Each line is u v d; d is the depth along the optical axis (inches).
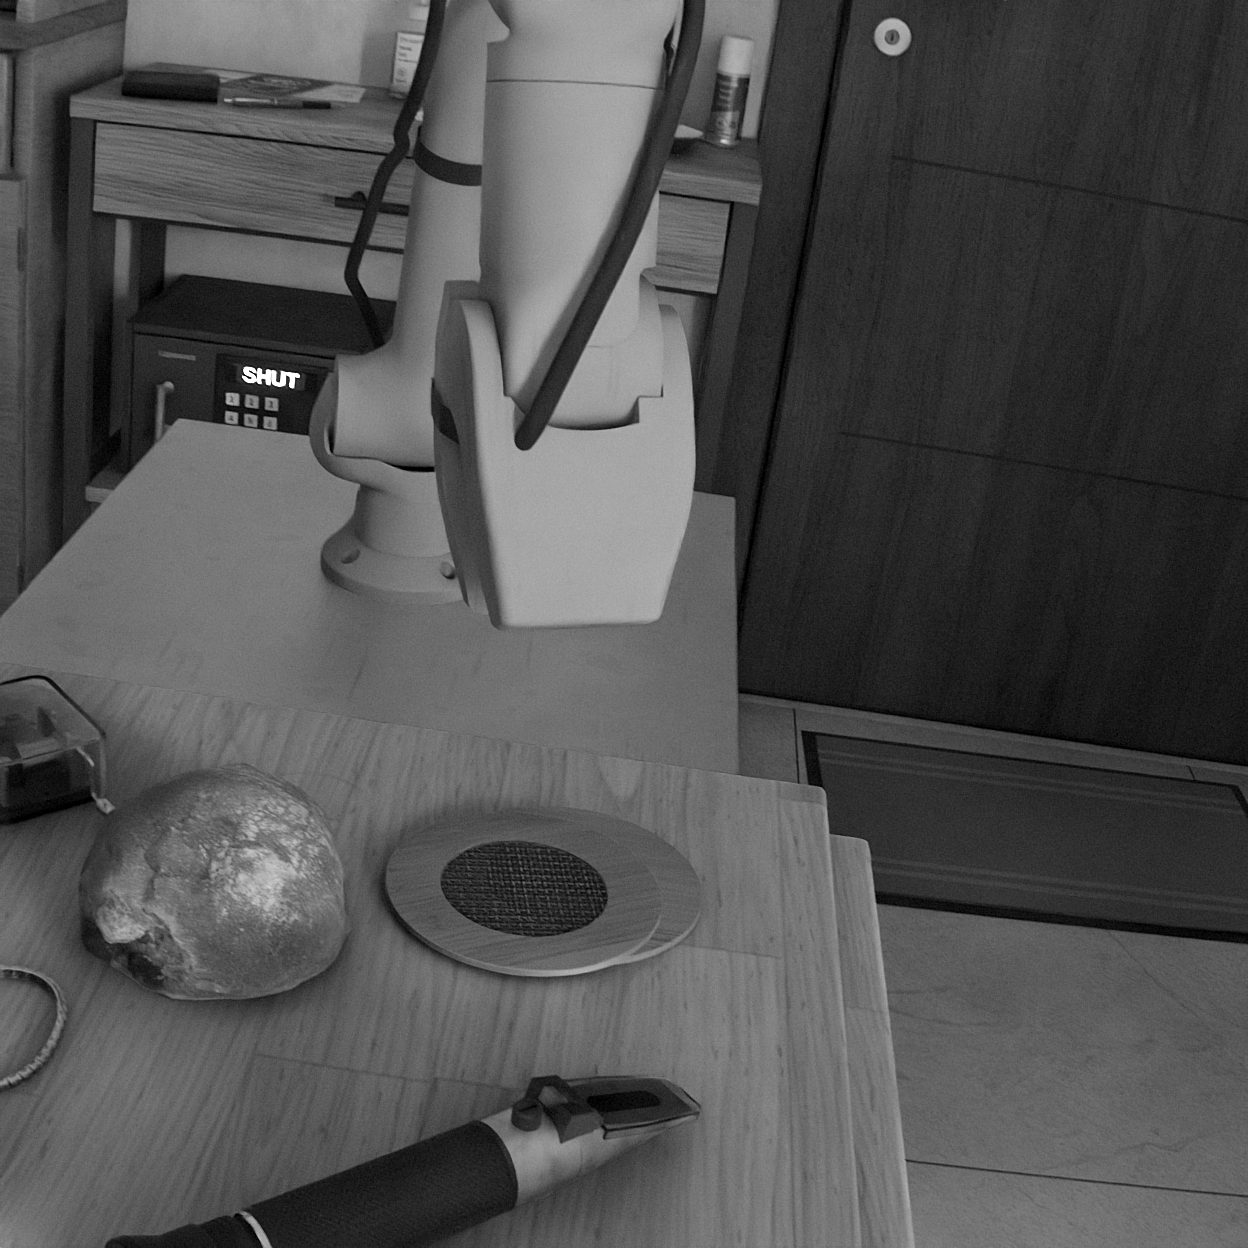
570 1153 20.62
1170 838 90.91
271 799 24.20
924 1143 66.93
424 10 80.53
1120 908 83.97
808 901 28.12
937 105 84.68
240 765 25.18
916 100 84.64
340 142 74.34
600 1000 25.04
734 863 28.86
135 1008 23.33
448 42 33.52
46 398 82.81
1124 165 85.30
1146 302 88.26
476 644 39.77
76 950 24.26
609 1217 21.06
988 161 85.71
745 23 83.54
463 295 25.17
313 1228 18.53
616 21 22.86
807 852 29.48
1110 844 89.53
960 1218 63.24
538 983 25.20
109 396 92.94
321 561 42.35
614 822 29.31
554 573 24.41
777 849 29.44
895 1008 74.81
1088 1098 70.64
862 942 28.95
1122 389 90.35
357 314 86.81
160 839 23.42
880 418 91.89
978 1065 71.85
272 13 84.50
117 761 29.00
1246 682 97.19
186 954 23.03
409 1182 19.37
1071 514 93.53
